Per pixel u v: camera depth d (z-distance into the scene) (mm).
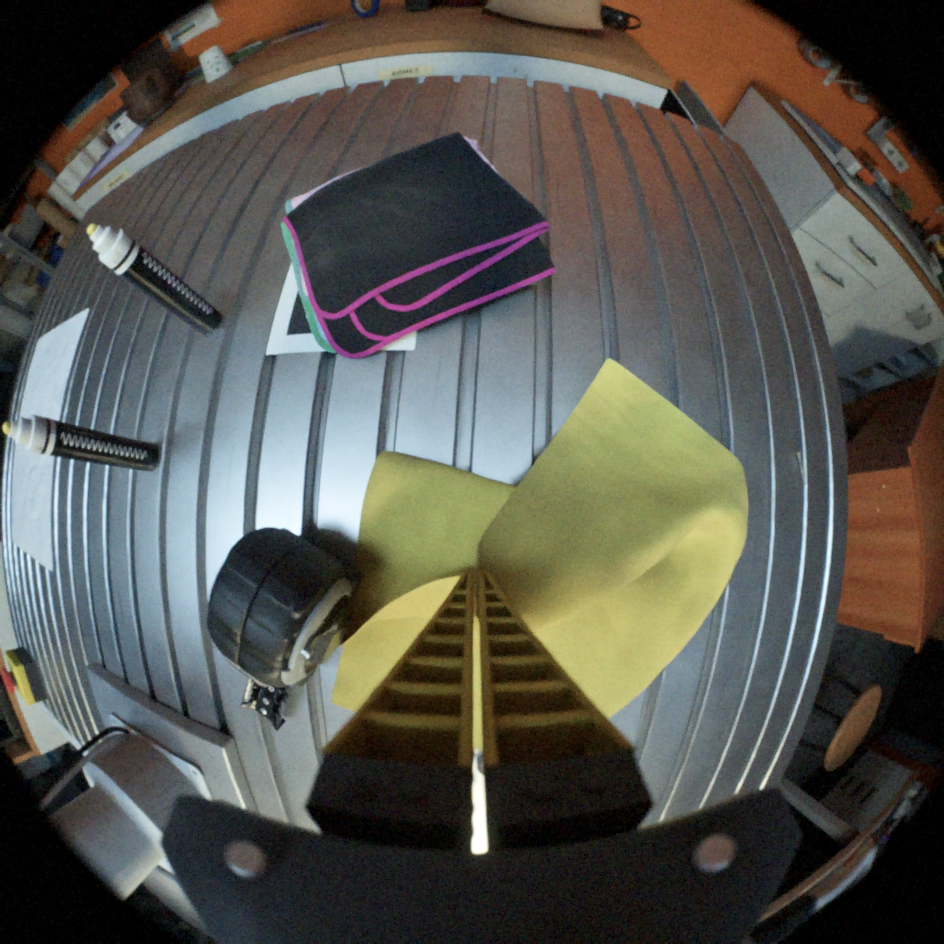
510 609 110
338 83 331
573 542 168
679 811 184
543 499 182
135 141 245
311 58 254
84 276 206
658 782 187
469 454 213
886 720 1003
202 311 179
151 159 328
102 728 168
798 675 195
